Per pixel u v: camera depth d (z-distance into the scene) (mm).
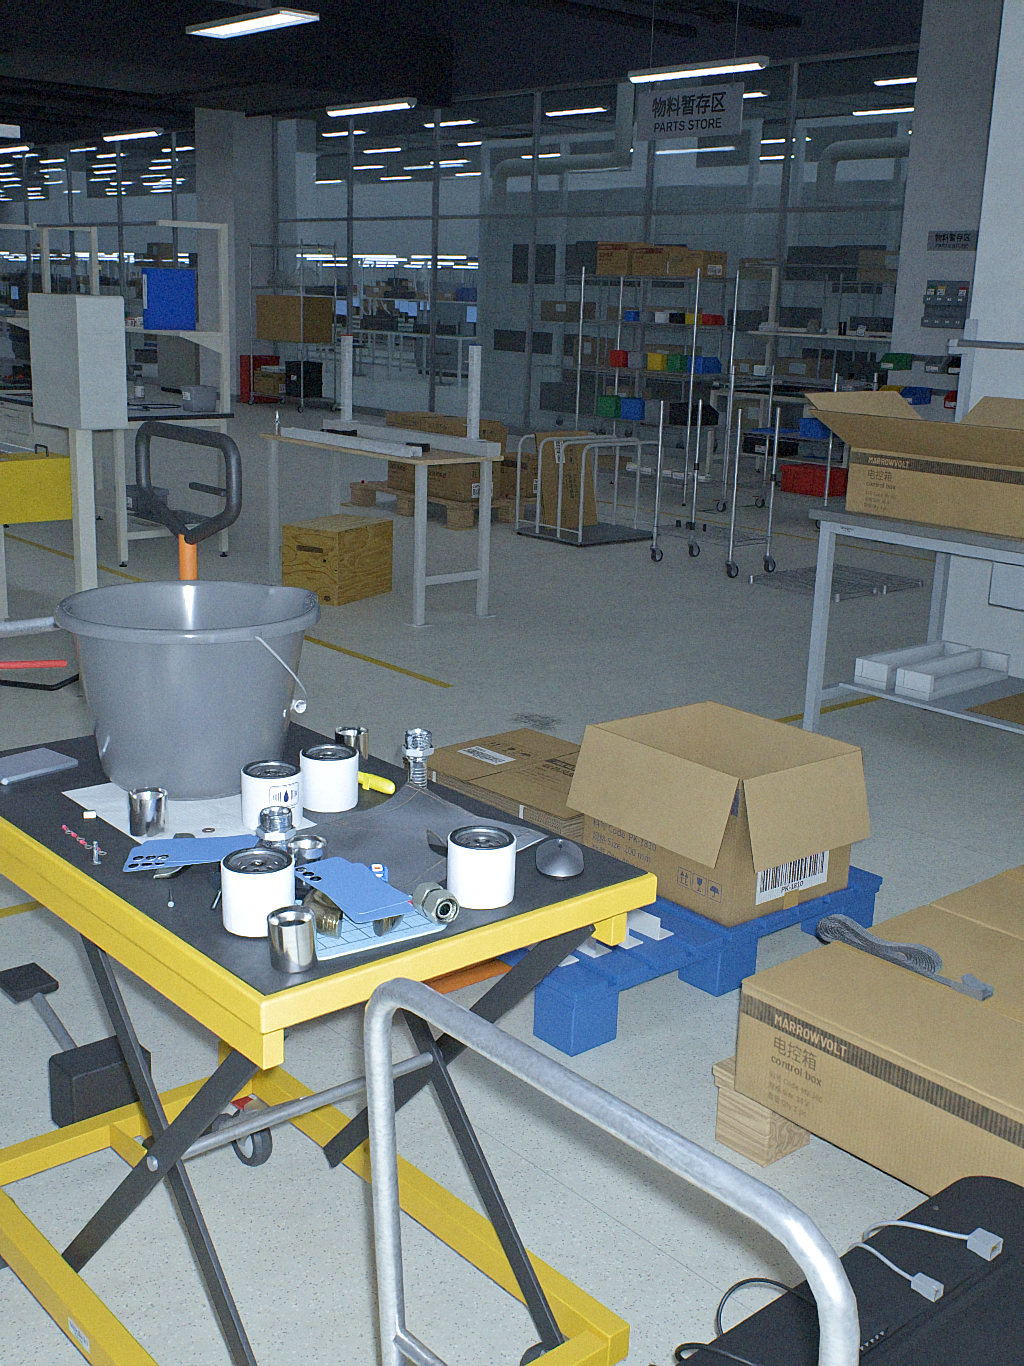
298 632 1976
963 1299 1812
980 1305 1807
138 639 1839
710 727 3738
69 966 3278
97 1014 3069
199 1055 2920
